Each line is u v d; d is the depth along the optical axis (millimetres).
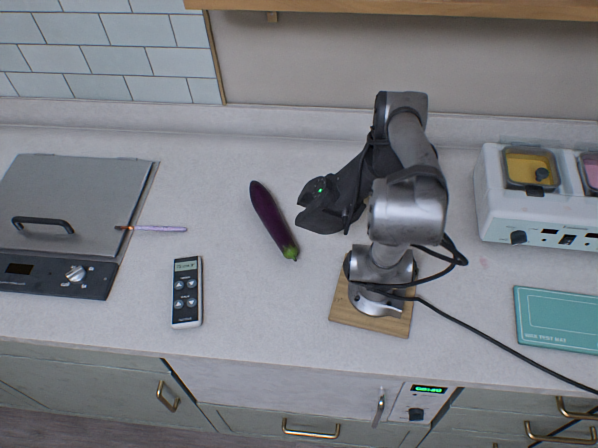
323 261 977
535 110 1060
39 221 995
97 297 930
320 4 759
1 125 1266
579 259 957
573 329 857
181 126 1202
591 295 897
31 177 1125
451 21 913
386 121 641
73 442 1591
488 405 969
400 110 588
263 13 944
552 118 1072
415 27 932
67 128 1248
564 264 951
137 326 906
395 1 742
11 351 1037
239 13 949
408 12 753
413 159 488
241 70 1062
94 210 1057
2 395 1428
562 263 953
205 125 1190
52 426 1624
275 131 1181
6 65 1110
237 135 1204
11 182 1118
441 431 1167
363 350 862
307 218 834
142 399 1253
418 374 832
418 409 1028
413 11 751
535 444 1091
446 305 908
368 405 1043
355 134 1159
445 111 1091
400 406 1037
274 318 906
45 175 1127
